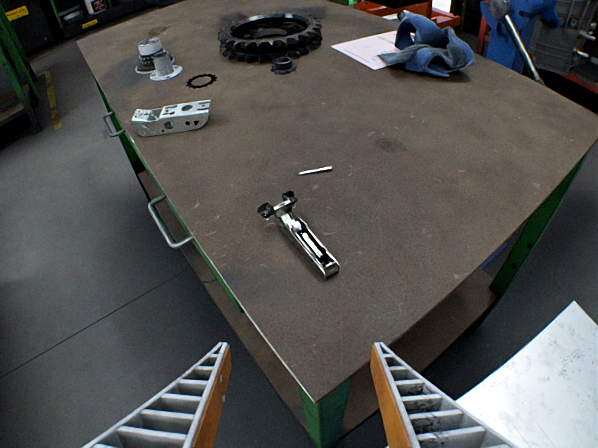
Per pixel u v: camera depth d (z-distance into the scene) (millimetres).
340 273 363
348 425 765
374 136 510
